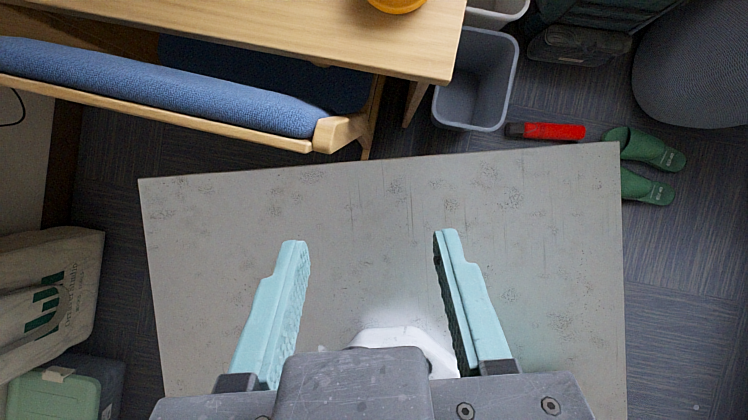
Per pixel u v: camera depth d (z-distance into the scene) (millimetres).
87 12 421
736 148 1168
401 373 74
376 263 436
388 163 427
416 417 66
